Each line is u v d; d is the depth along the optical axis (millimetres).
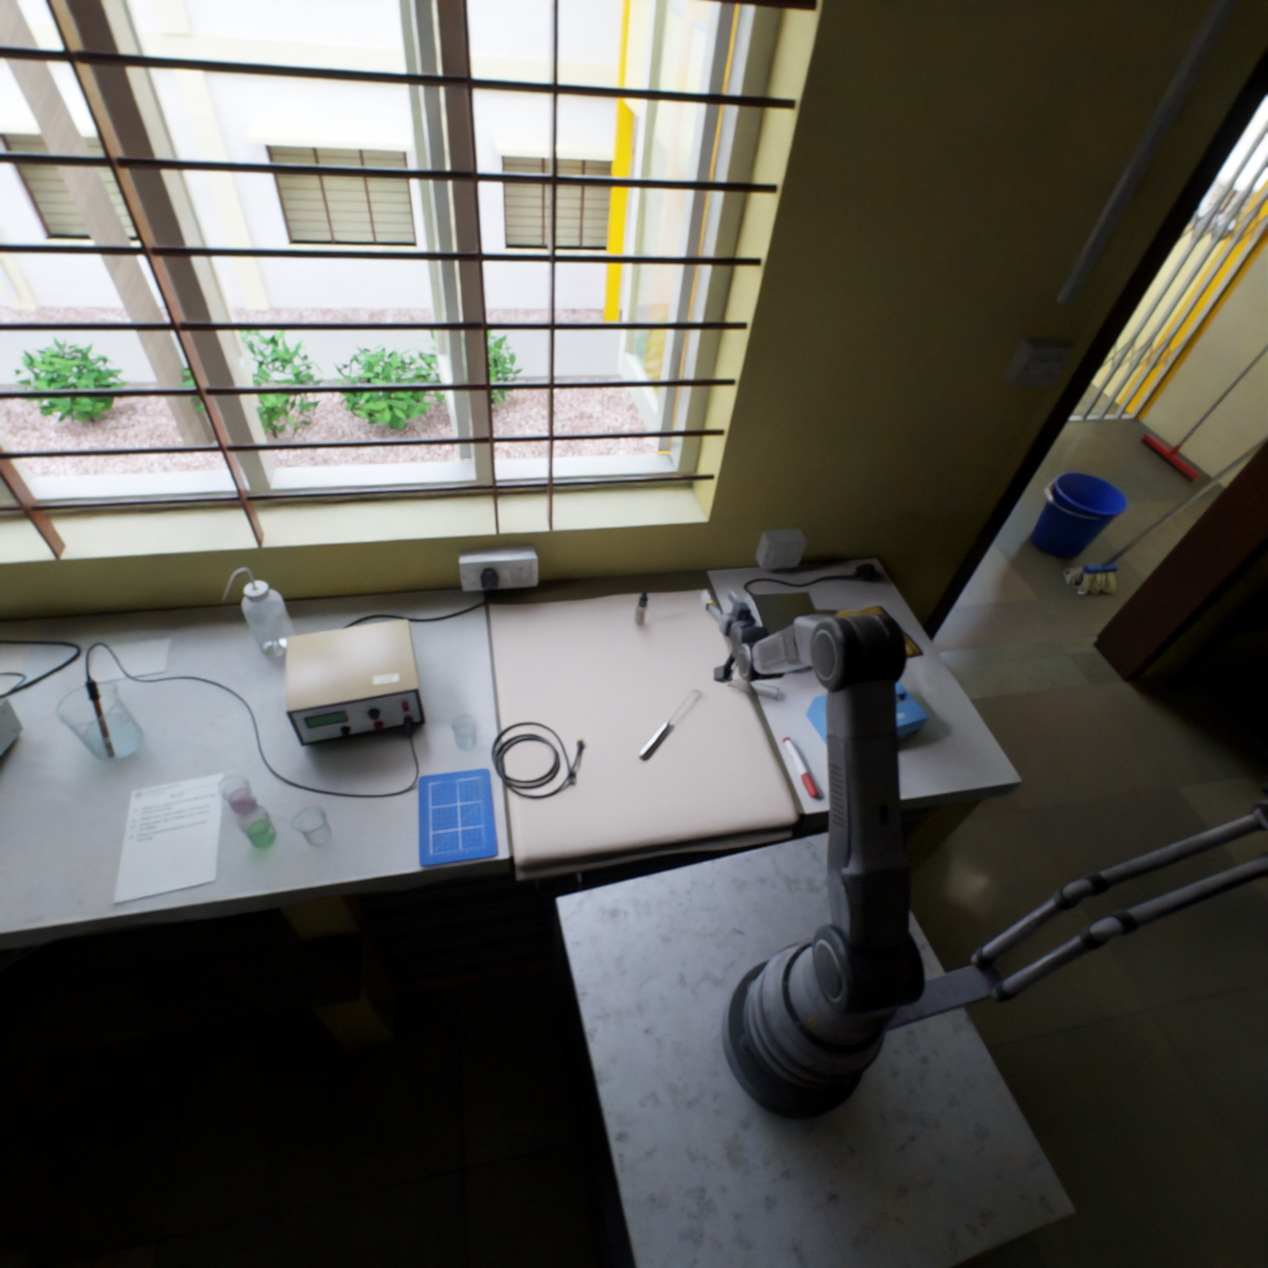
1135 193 1280
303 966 1351
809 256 1248
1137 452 3907
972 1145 978
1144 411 4136
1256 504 2180
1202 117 1204
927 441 1618
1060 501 3036
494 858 1218
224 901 1136
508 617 1609
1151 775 2400
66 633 1468
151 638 1478
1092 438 3971
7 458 1248
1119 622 2687
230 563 1488
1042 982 1896
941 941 1948
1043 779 2349
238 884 1150
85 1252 1381
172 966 1332
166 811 1221
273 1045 1644
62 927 1094
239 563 1493
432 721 1398
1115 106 1163
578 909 1153
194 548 1453
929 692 1564
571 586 1697
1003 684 2627
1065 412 1628
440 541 1555
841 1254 887
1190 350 3844
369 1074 1622
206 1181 1469
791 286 1282
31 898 1107
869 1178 942
